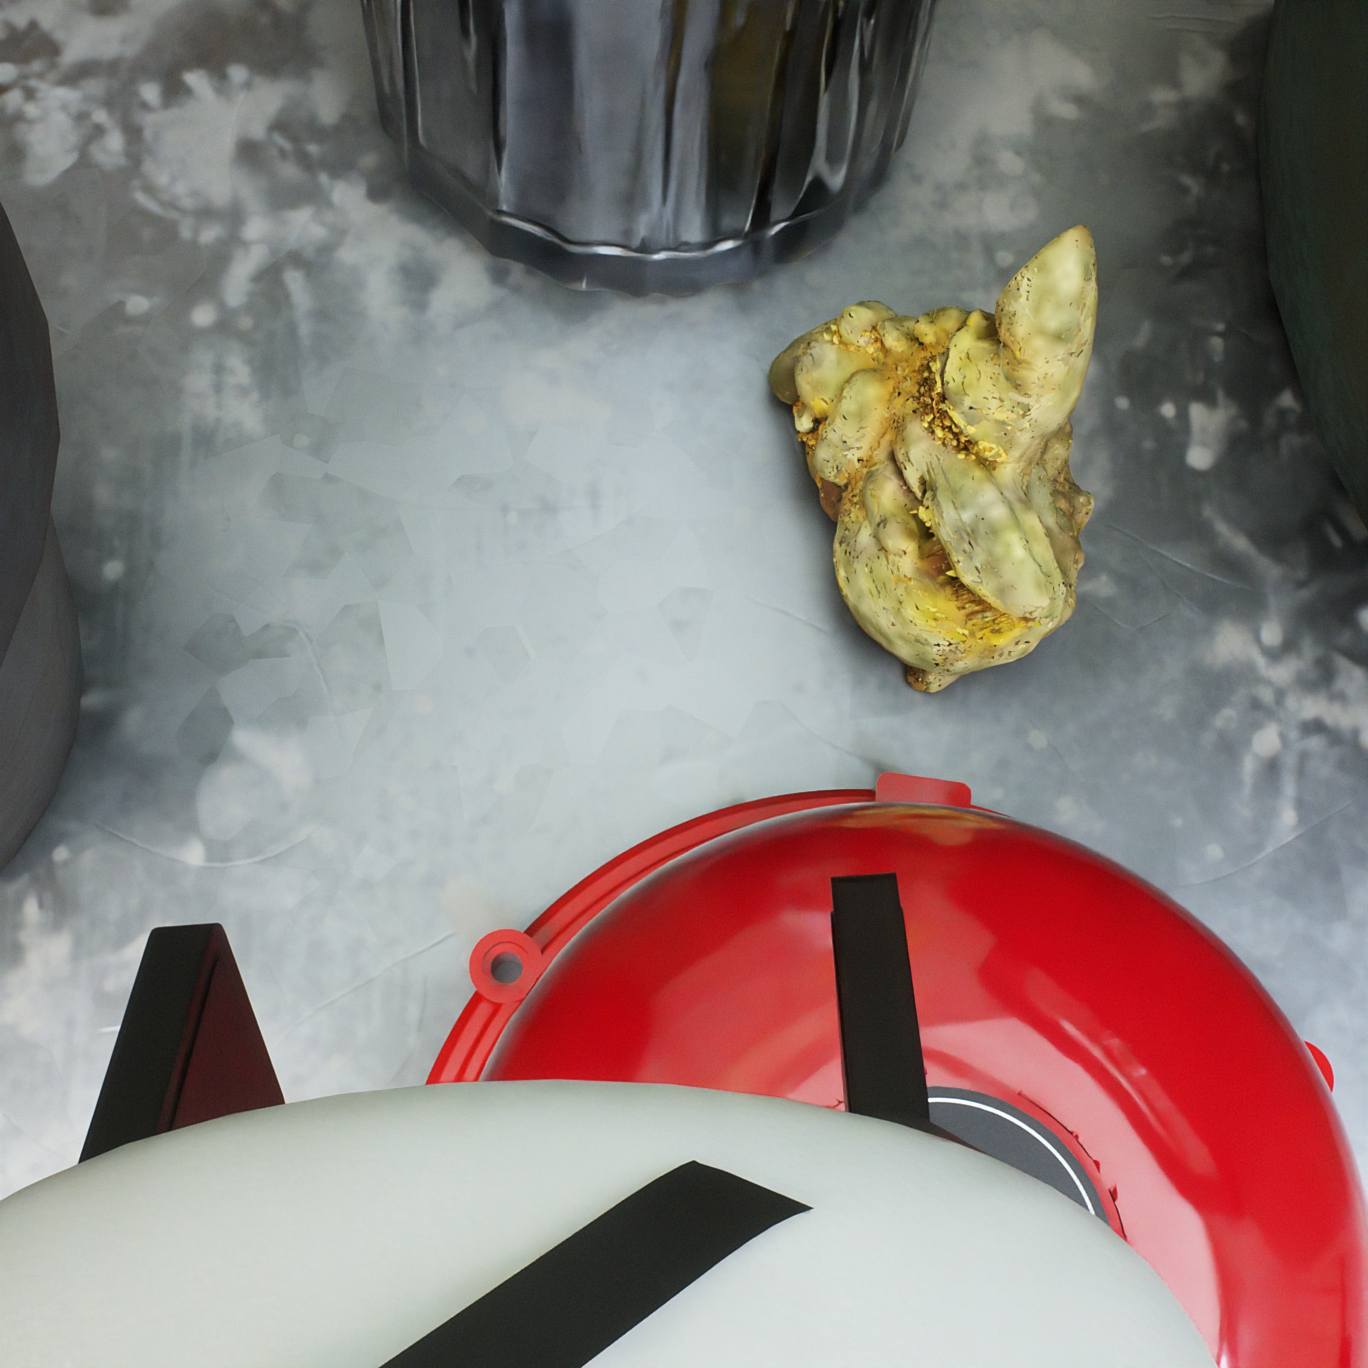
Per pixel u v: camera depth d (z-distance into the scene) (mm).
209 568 248
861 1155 84
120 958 233
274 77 271
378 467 253
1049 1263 82
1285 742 247
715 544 252
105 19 272
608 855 239
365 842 238
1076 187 270
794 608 250
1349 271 224
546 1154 80
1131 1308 83
